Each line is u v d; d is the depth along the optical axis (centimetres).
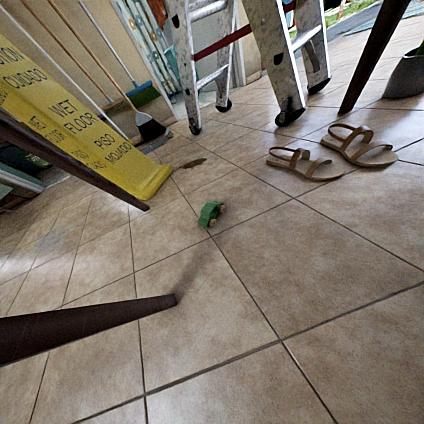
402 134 41.9
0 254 88.6
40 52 89.6
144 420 23.8
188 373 25.6
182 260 40.7
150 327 32.5
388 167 37.0
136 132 143.7
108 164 54.9
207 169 67.3
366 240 28.9
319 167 43.3
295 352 22.8
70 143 48.5
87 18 86.0
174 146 103.1
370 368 19.6
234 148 71.0
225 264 35.7
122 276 44.6
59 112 42.3
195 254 40.5
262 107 92.0
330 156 46.1
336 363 20.8
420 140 38.9
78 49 93.5
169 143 111.5
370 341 21.0
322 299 25.6
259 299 28.8
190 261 39.6
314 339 23.0
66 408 28.4
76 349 35.2
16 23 76.8
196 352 27.0
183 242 44.7
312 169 40.8
